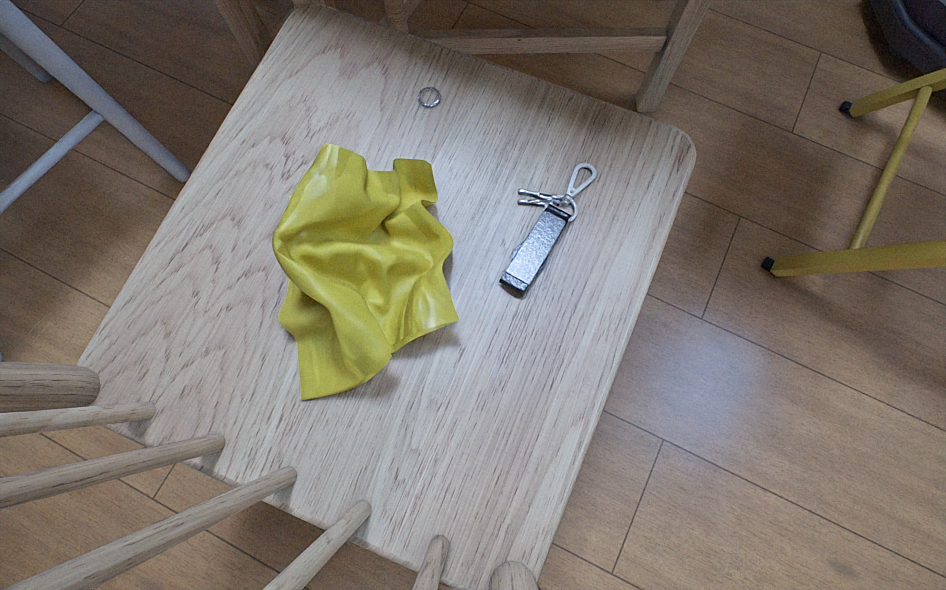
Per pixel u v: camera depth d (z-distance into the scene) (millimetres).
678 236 942
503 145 471
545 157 468
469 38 833
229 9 776
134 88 1023
